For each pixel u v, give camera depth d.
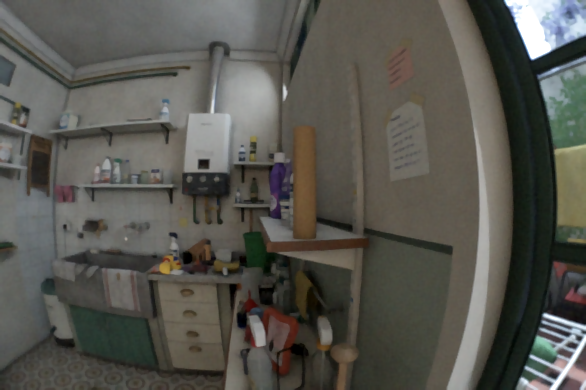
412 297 0.314
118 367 1.170
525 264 0.194
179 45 1.684
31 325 0.948
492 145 0.217
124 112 1.726
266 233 0.515
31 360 0.734
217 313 1.394
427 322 0.270
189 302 1.362
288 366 0.547
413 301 0.310
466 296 0.211
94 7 0.927
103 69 1.658
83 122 1.628
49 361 0.851
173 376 1.266
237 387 0.483
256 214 1.934
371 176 0.466
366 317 0.454
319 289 0.815
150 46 1.603
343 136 0.614
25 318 0.903
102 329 1.186
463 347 0.202
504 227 0.218
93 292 1.172
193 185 1.626
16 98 0.887
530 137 0.200
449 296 0.239
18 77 0.845
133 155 1.742
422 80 0.290
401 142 0.358
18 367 0.576
